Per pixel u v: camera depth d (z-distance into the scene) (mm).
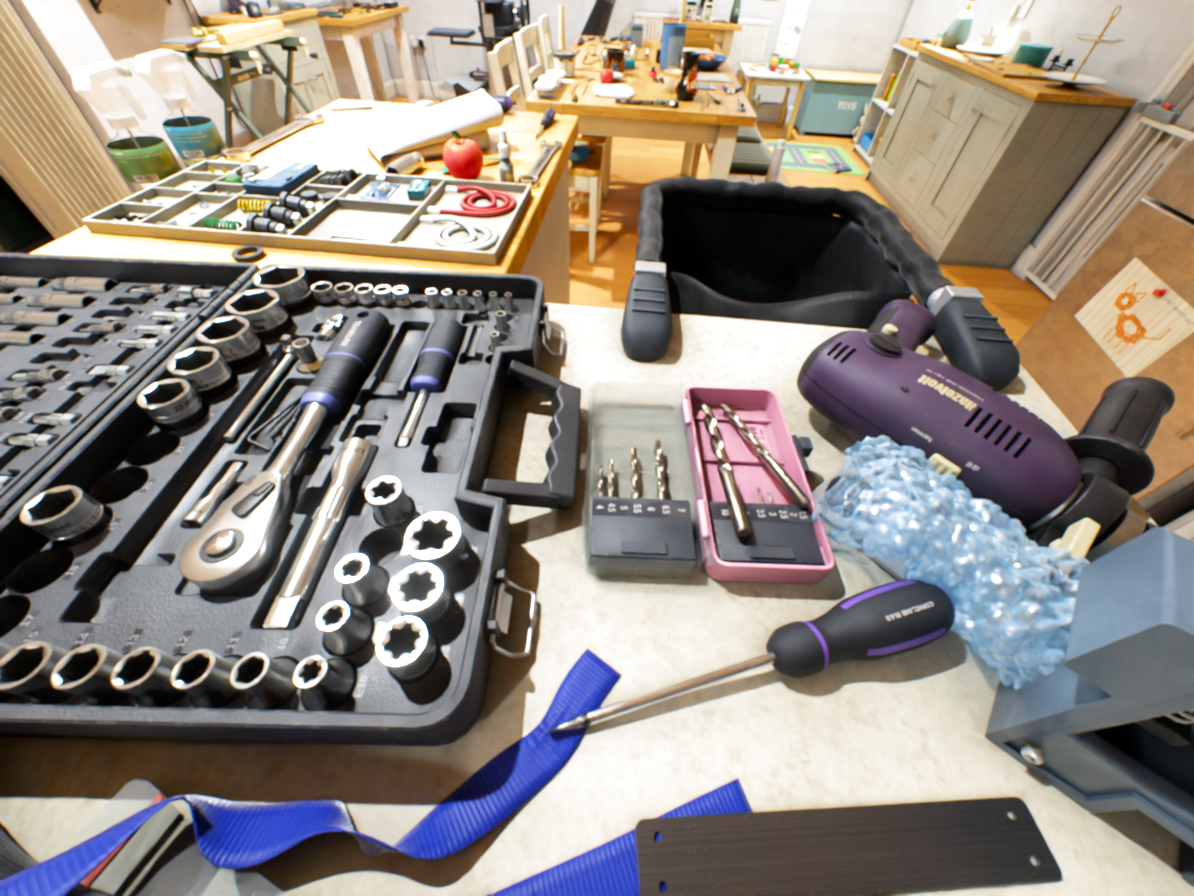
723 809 213
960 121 2536
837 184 3454
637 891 194
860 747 233
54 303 419
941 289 489
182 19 2510
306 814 202
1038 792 223
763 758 228
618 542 284
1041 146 2185
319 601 248
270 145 827
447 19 4251
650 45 2823
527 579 286
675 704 243
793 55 4208
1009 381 419
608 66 1984
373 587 248
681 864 199
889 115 3572
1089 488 275
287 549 268
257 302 410
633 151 3800
